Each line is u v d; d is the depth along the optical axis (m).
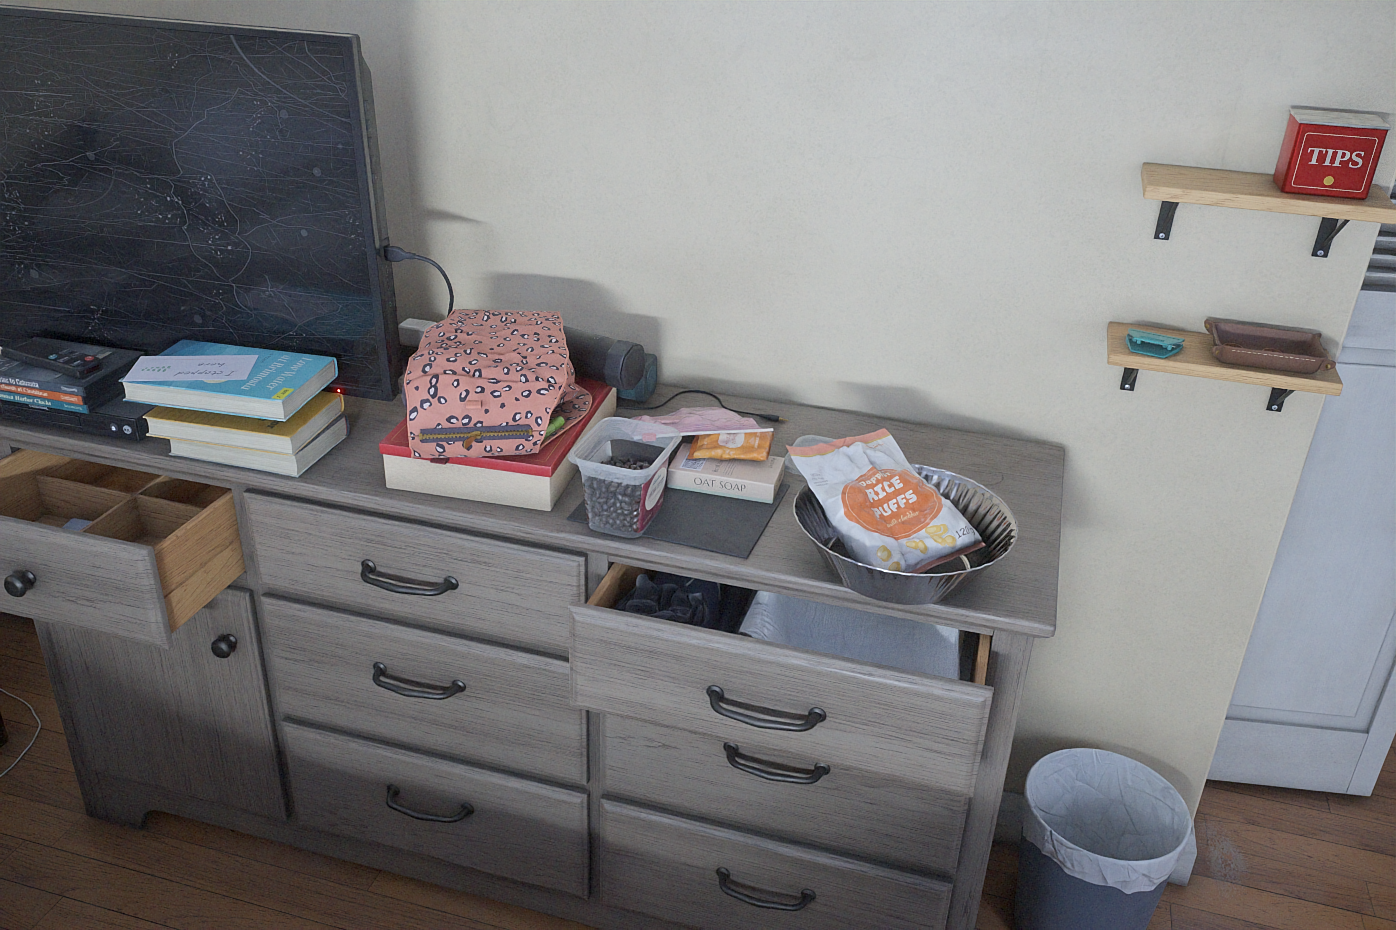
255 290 1.728
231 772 1.988
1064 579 1.951
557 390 1.545
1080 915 1.884
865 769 1.461
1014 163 1.682
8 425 1.763
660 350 1.973
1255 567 1.847
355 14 1.863
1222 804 2.320
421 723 1.806
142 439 1.739
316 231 1.657
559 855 1.850
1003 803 2.174
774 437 1.816
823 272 1.833
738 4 1.692
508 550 1.610
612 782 1.747
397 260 1.695
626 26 1.751
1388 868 2.191
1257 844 2.231
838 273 1.827
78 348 1.815
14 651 2.605
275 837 2.065
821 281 1.840
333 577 1.723
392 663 1.767
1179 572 1.888
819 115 1.729
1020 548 1.558
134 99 1.624
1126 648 1.975
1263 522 1.812
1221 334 1.672
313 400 1.722
